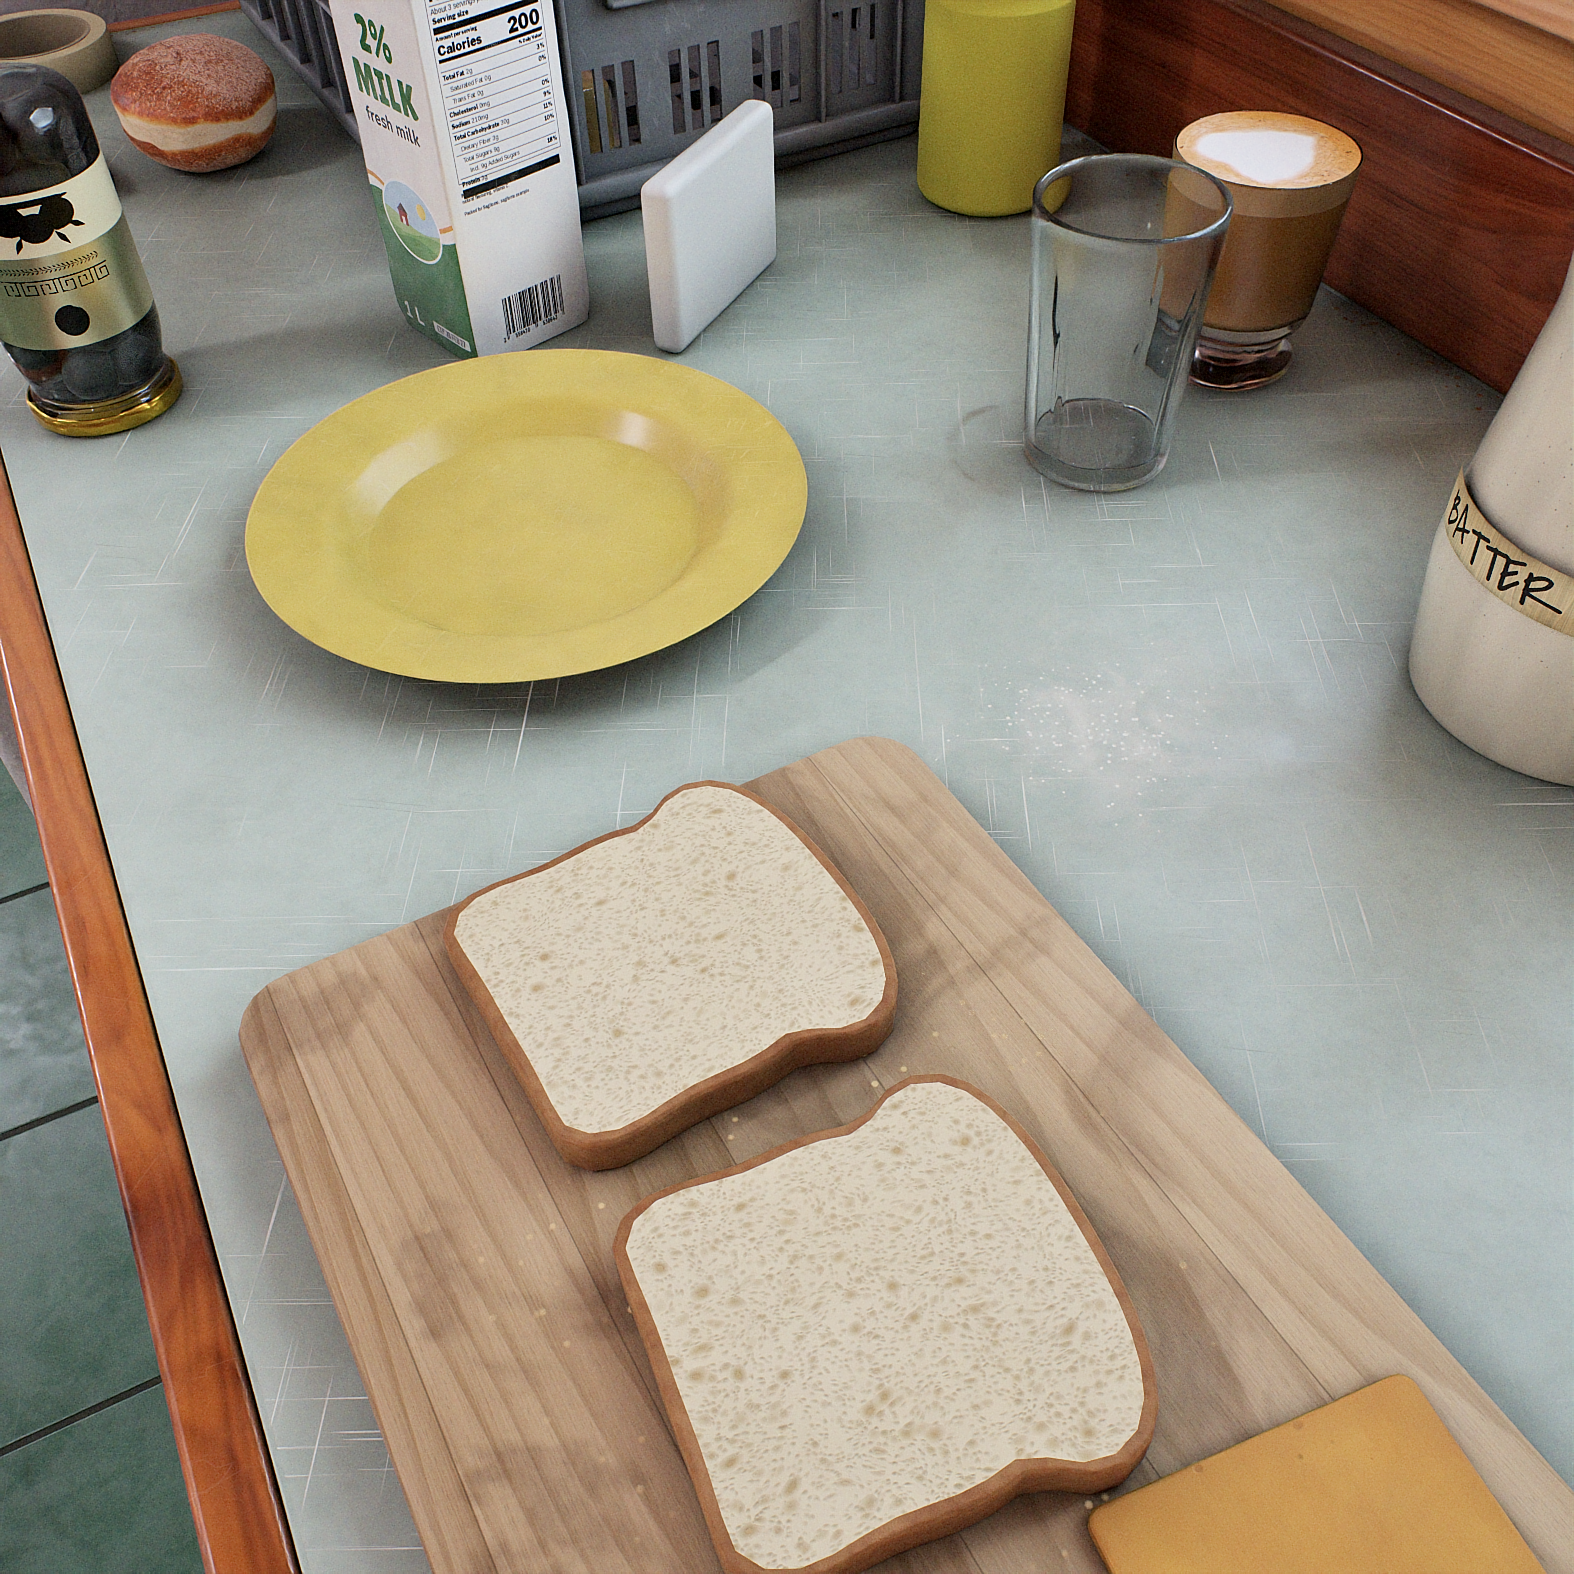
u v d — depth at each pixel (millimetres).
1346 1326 350
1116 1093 395
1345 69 668
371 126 644
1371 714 519
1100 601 565
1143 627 554
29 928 1622
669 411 632
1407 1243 384
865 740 489
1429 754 505
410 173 639
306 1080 403
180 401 677
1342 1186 396
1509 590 457
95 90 928
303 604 543
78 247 602
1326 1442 328
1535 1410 355
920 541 593
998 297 725
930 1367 332
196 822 496
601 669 544
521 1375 347
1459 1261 381
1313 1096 415
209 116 801
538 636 533
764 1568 304
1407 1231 387
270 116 830
